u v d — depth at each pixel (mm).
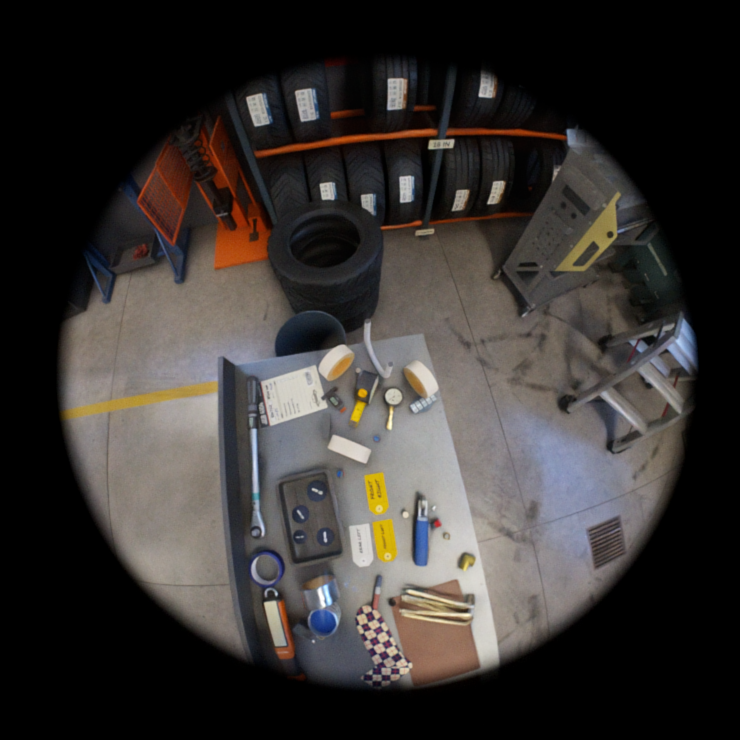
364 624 657
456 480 786
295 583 697
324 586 624
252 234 1986
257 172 1448
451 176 1640
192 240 2222
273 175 1533
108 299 2010
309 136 1319
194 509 1542
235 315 1969
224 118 1510
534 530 1503
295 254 1593
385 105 1174
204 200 2051
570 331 1922
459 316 1959
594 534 1480
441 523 740
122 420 1714
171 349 1885
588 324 1943
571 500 1552
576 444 1661
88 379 1811
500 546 1480
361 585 697
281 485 769
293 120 1173
